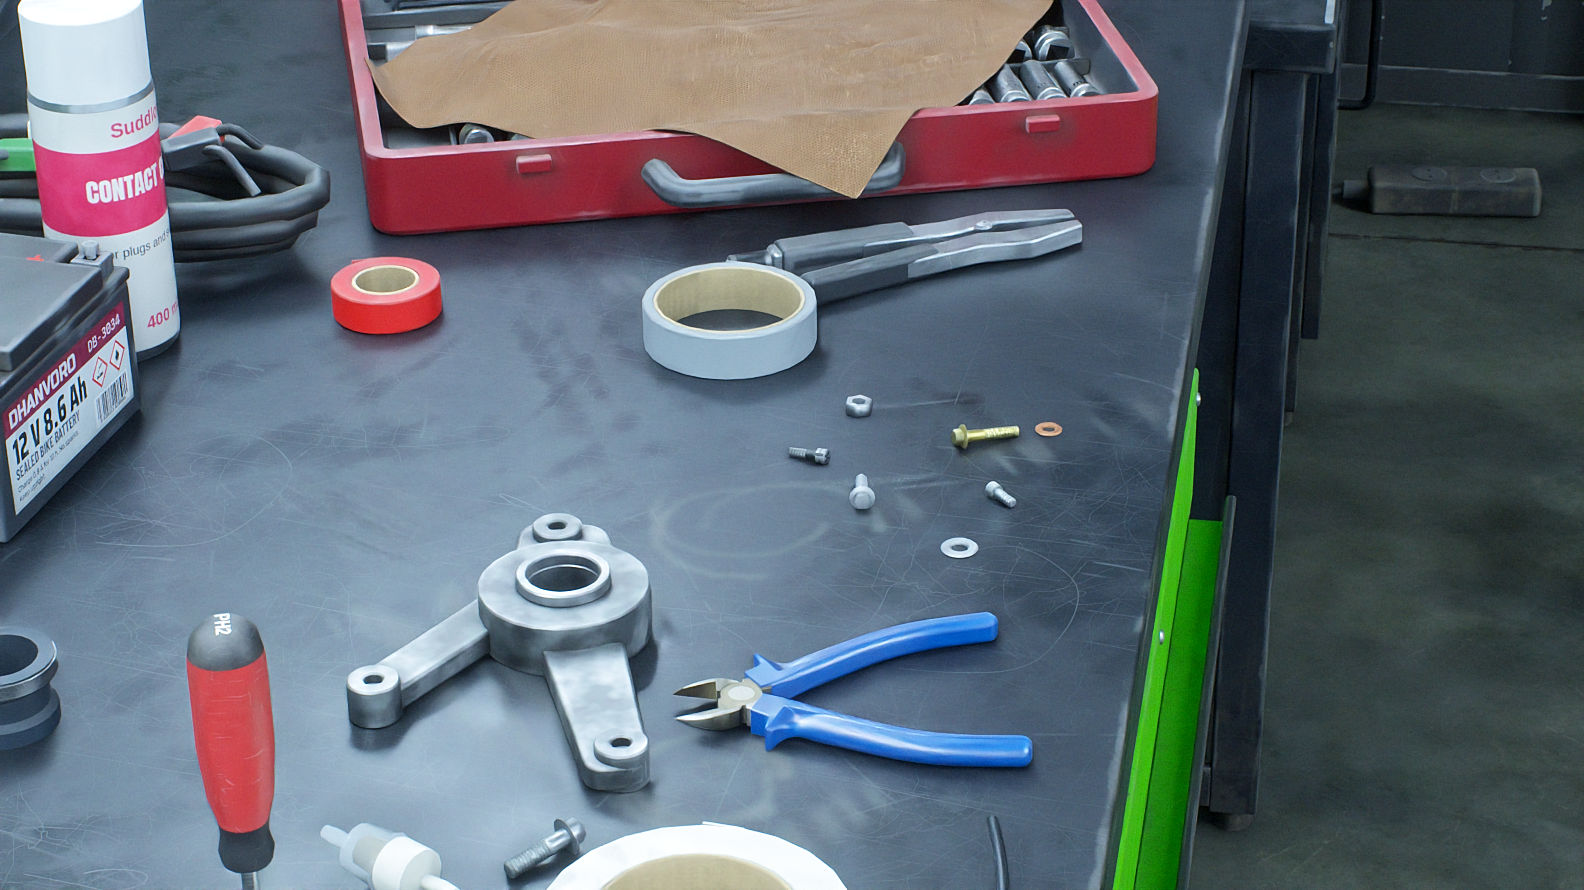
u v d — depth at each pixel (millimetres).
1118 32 2061
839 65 2043
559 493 1660
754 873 1300
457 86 2026
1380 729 2983
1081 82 2043
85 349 1672
